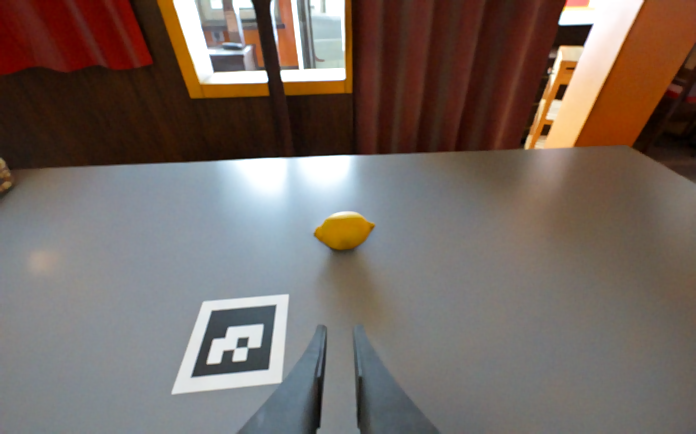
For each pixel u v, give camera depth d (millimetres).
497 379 257
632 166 531
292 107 878
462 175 519
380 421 82
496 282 337
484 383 254
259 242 397
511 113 991
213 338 291
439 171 532
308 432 81
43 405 248
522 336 286
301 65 2556
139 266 368
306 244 392
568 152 577
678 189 472
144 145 934
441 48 875
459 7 767
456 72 843
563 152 577
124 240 406
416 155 581
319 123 911
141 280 351
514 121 1007
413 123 937
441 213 437
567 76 1414
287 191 492
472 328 294
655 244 379
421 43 798
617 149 582
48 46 738
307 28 2526
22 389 259
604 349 275
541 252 372
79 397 253
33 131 893
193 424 235
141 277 354
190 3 785
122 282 349
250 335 293
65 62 755
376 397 92
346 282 342
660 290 324
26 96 832
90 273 361
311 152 970
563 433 225
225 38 2331
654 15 750
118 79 814
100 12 708
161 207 464
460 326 296
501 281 338
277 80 698
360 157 580
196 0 2282
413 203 458
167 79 818
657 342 279
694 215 421
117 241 405
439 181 506
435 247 383
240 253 382
